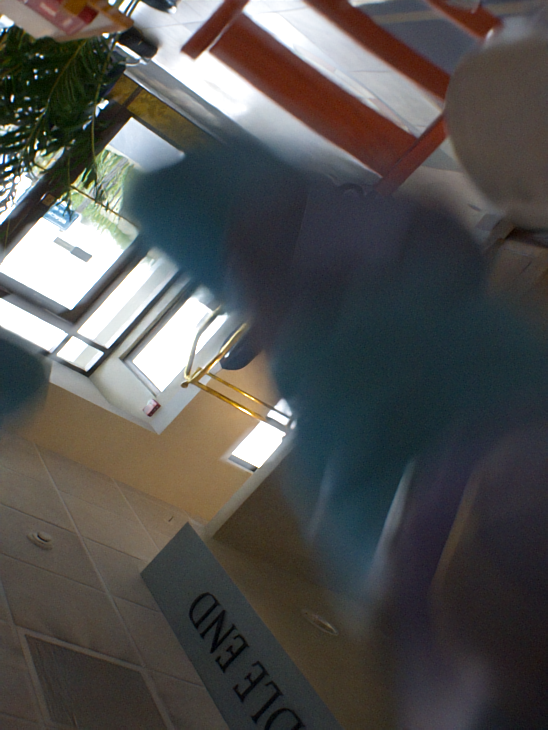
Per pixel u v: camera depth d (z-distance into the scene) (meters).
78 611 3.892
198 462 6.517
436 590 0.073
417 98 3.671
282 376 0.103
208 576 4.370
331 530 0.093
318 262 0.106
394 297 0.099
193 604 4.292
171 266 0.127
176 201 0.125
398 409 0.089
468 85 0.415
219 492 6.674
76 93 3.140
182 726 3.448
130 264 7.578
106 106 7.086
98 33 2.205
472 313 0.097
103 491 5.851
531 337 0.094
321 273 0.105
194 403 6.332
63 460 5.998
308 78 1.374
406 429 0.089
